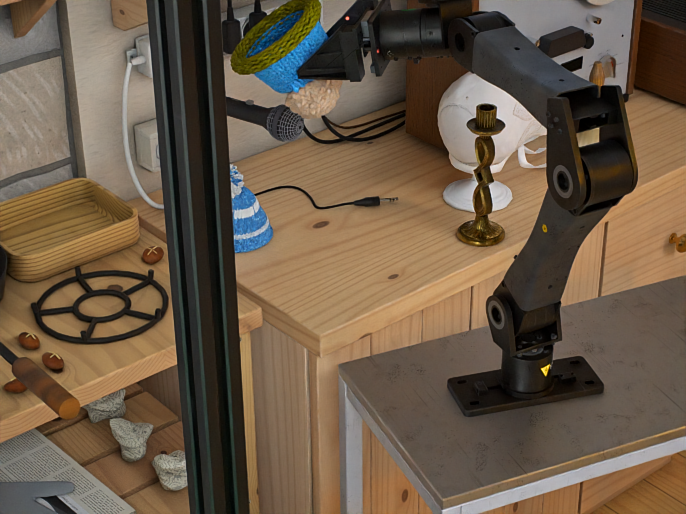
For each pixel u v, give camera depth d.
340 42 1.732
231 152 2.321
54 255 1.916
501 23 1.674
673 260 2.413
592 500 2.551
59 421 2.144
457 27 1.678
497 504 1.654
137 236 2.005
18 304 1.872
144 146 2.157
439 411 1.758
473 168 2.149
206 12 0.752
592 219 1.580
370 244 2.082
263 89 2.314
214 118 0.784
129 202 2.206
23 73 2.033
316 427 1.968
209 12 0.753
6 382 1.716
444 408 1.763
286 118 1.955
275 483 2.113
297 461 2.037
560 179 1.539
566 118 1.494
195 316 0.837
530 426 1.729
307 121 2.407
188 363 0.870
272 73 1.790
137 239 2.007
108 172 2.173
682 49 2.447
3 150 2.038
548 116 1.519
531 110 1.570
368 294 1.960
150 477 2.026
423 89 2.322
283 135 1.964
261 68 1.768
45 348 1.780
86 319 1.829
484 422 1.737
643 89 2.566
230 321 0.853
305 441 1.999
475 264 2.032
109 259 1.972
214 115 0.783
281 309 1.929
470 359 1.856
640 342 1.887
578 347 1.878
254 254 2.060
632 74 2.504
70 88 2.091
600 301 1.978
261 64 1.760
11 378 1.723
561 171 1.527
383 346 1.989
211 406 0.871
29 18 1.912
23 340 1.767
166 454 2.071
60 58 2.066
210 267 0.835
